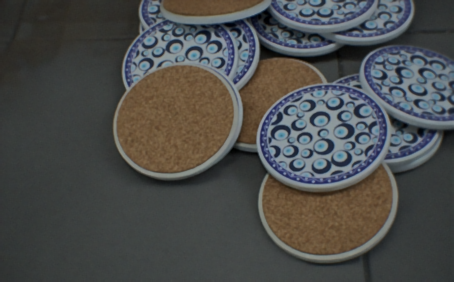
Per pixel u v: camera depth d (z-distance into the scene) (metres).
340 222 0.521
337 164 0.537
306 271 0.514
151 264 0.523
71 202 0.564
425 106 0.577
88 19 0.714
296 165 0.544
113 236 0.541
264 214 0.538
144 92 0.594
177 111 0.581
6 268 0.526
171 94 0.589
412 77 0.602
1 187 0.577
